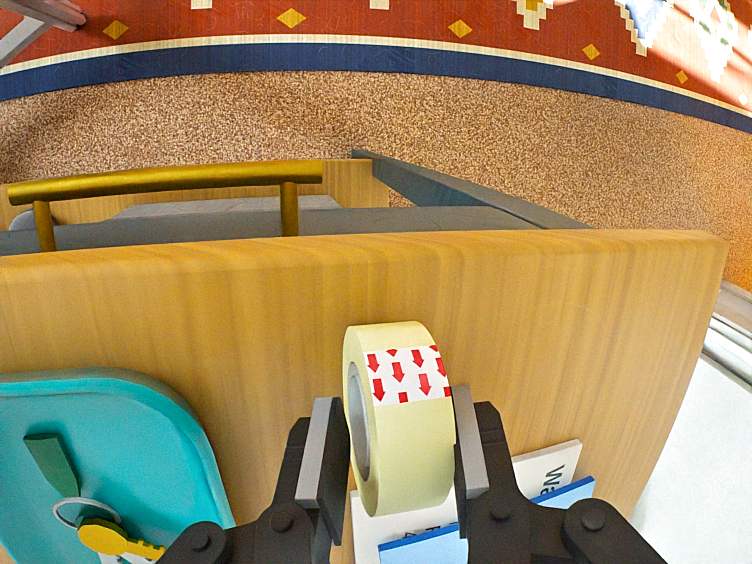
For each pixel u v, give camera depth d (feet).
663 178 3.515
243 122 2.771
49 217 0.627
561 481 0.629
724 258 0.558
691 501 3.263
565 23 2.859
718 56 3.156
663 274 0.538
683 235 0.562
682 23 2.985
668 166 3.482
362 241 0.478
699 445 3.273
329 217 0.857
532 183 3.294
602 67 3.031
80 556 0.513
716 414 3.107
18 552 0.439
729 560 2.599
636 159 3.393
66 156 2.598
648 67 3.091
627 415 0.626
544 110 3.100
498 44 2.849
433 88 2.910
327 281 0.451
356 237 0.493
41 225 0.617
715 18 3.006
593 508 0.242
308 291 0.451
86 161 2.642
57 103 2.460
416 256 0.461
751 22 3.071
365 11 2.630
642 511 3.938
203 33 2.499
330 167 2.283
